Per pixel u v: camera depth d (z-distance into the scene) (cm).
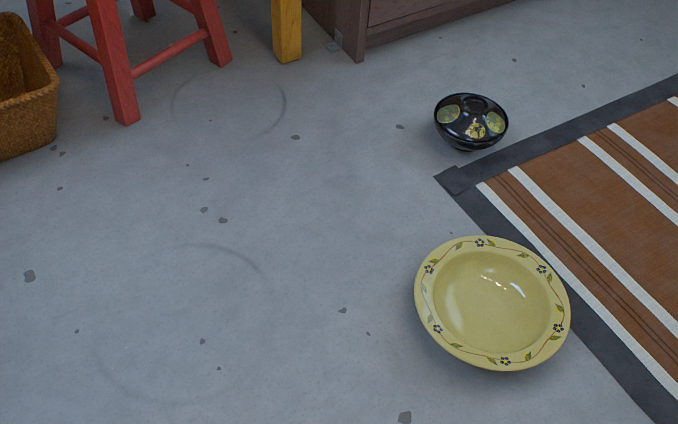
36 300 88.1
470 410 80.9
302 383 82.2
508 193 104.2
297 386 81.9
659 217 102.5
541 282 88.3
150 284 90.6
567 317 84.3
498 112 108.0
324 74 122.5
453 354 80.2
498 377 84.0
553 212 102.1
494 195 103.9
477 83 123.0
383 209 101.5
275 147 109.3
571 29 136.1
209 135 110.3
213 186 102.9
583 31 135.9
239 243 95.9
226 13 133.8
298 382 82.2
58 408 78.6
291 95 118.1
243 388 81.4
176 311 88.0
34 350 83.3
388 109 116.9
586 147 112.2
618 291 92.9
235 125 112.3
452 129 105.3
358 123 114.1
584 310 90.7
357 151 109.6
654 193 105.9
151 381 81.4
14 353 82.9
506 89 122.2
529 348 81.5
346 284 92.2
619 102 121.2
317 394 81.3
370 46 127.9
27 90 113.7
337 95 118.7
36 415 77.9
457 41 131.4
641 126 116.4
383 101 118.3
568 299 86.2
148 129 110.6
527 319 88.1
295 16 116.8
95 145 107.5
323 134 111.9
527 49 130.8
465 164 108.8
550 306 85.9
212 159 106.7
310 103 116.9
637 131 115.5
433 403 81.3
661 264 96.5
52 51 116.7
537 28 135.8
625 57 130.6
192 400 80.0
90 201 99.7
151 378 81.6
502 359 80.2
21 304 87.5
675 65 129.7
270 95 117.8
